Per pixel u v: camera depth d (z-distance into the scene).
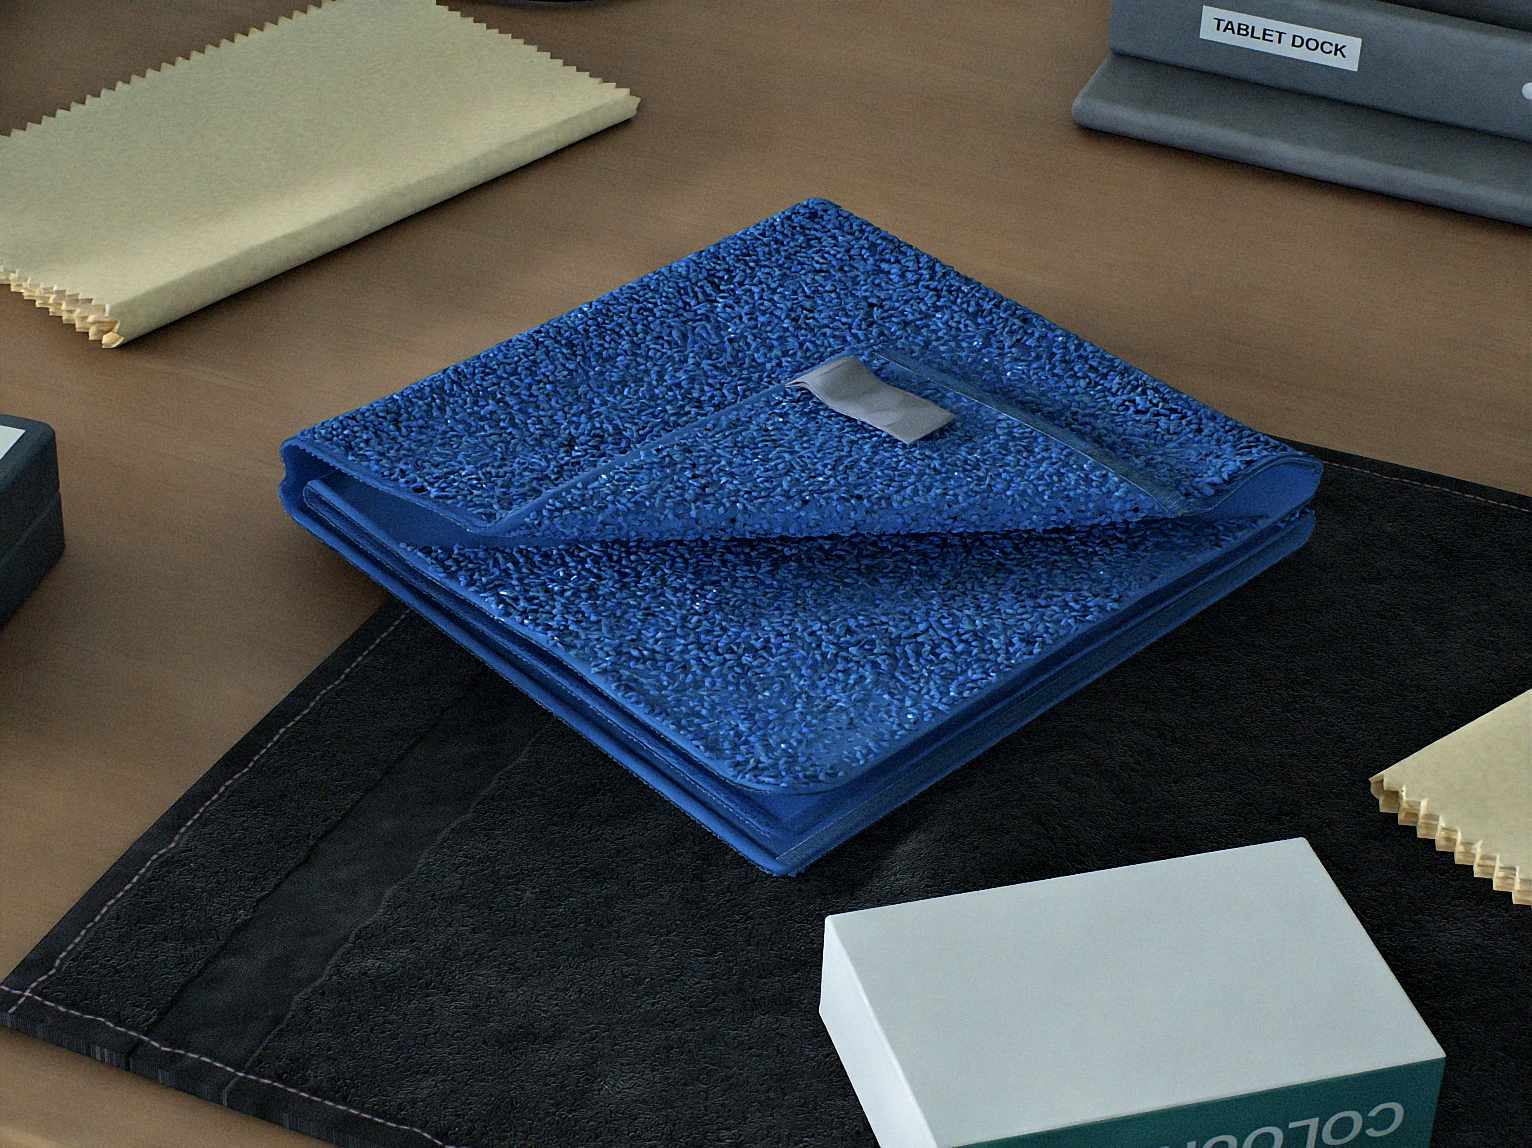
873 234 1.020
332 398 0.997
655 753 0.846
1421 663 0.908
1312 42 1.124
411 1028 0.786
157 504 0.952
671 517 0.885
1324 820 0.855
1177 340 1.037
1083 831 0.843
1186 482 0.911
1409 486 0.973
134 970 0.797
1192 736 0.879
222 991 0.793
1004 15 1.200
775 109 1.141
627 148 1.117
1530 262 1.080
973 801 0.849
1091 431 0.944
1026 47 1.182
